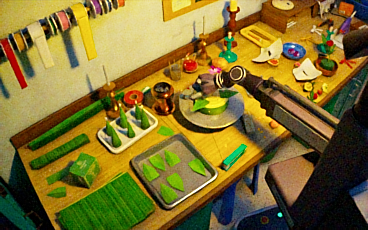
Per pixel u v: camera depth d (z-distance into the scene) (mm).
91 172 1067
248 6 1718
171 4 1333
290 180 926
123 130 1271
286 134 1230
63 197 1056
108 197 1029
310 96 1307
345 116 552
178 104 1367
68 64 1178
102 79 1345
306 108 922
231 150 1186
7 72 1006
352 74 1487
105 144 1200
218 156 1169
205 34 1457
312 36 1733
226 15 1640
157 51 1468
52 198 1051
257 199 1944
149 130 1249
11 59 884
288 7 1679
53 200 1046
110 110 1332
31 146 1192
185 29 1502
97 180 1107
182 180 1100
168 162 1150
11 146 1199
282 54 1606
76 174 1028
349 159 561
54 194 1060
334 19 1888
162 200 1026
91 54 1091
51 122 1265
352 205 565
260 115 1307
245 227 1564
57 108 1265
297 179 927
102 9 1010
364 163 523
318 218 723
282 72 1502
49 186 1087
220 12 1594
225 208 1705
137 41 1349
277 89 1000
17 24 931
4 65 982
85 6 1060
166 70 1533
